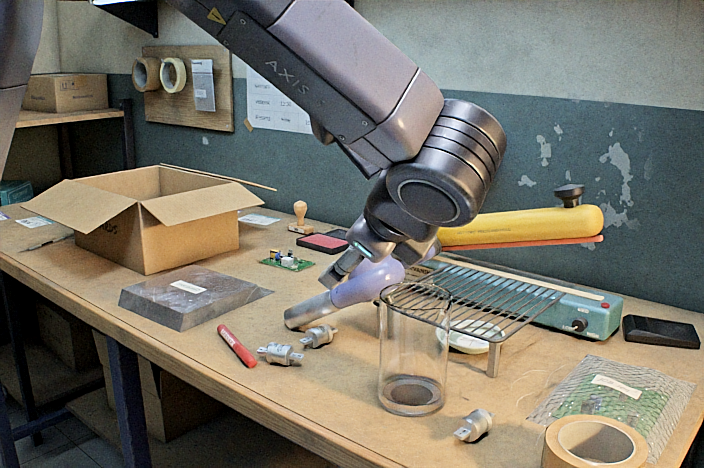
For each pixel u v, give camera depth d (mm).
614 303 960
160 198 1206
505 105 1230
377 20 1380
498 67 1222
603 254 1164
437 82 1318
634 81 1062
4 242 1408
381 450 698
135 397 1137
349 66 332
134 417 1143
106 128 2223
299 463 1677
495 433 729
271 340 962
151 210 1160
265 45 327
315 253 1369
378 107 337
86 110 2083
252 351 926
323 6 331
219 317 1040
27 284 1237
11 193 2036
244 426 1841
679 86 1016
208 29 338
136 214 1191
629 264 1135
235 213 1367
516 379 852
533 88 1185
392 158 361
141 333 974
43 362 2246
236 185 1337
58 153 2436
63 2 2265
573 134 1154
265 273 1245
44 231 1499
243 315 1050
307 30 323
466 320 983
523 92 1200
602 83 1099
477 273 1087
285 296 1133
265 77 351
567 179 1180
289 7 320
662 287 1103
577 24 1104
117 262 1281
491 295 984
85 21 2183
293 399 800
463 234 1083
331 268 522
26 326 2451
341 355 919
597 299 967
